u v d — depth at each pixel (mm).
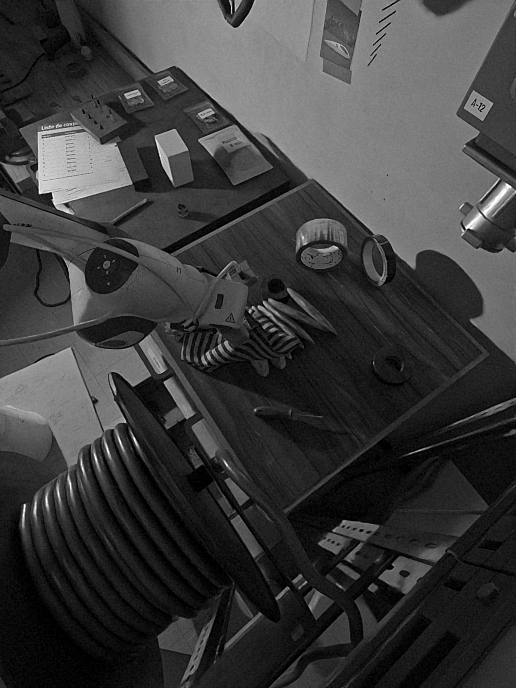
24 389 859
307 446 723
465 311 842
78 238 381
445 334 822
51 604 325
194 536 357
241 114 1110
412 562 325
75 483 388
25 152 1296
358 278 878
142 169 1009
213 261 893
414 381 778
